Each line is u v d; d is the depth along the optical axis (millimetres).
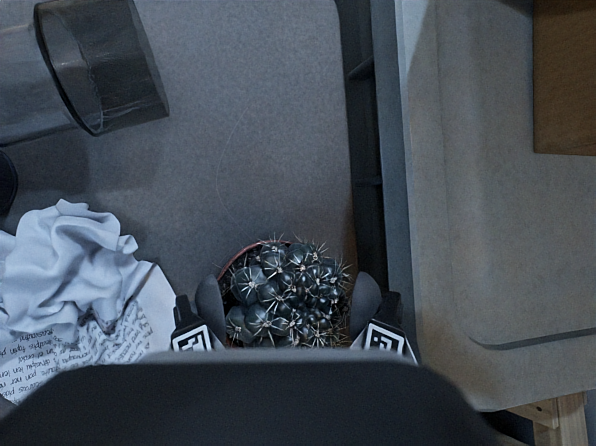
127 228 294
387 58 304
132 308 284
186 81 309
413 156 288
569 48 307
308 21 340
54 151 281
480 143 319
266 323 215
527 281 331
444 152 299
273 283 219
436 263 292
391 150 307
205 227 311
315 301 221
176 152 306
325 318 223
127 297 273
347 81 446
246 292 222
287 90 333
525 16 336
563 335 335
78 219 253
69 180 284
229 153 318
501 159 326
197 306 211
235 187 318
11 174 263
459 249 312
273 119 329
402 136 292
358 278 209
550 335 335
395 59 294
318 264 228
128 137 296
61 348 267
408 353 171
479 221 317
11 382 267
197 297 212
